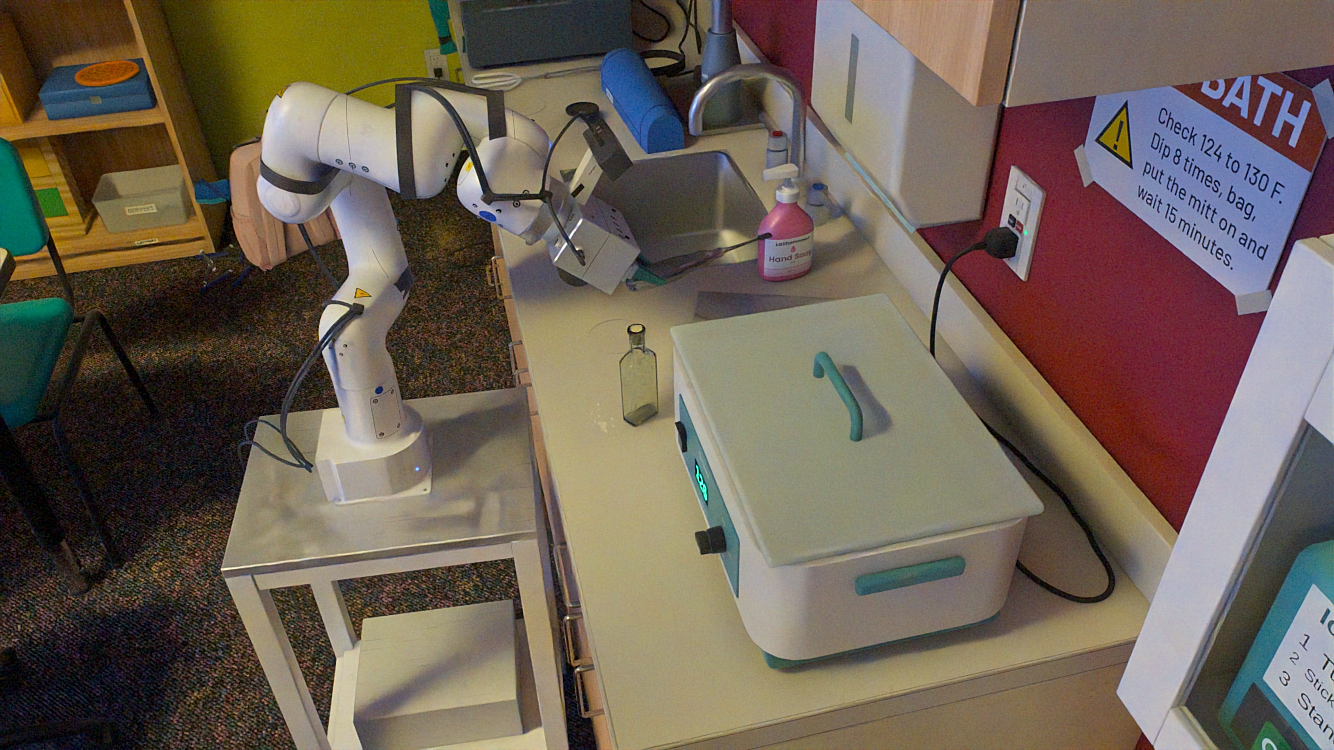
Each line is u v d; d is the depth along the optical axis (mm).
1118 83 617
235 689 2066
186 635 2175
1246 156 836
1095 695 1045
